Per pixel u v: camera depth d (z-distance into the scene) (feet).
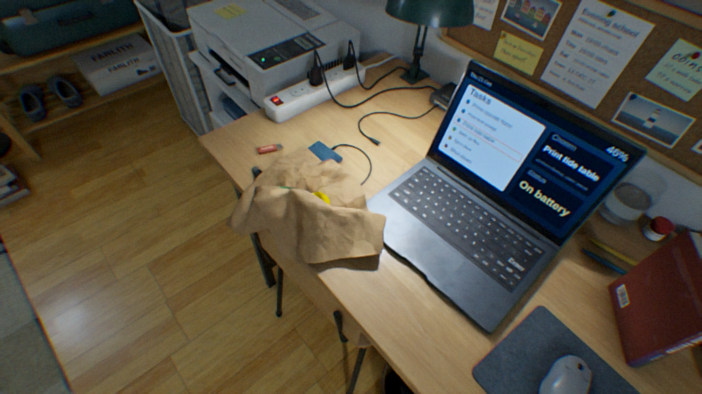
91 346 4.113
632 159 1.797
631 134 2.308
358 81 3.153
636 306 1.851
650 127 2.205
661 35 1.950
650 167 2.356
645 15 1.959
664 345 1.634
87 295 4.467
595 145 1.884
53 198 5.321
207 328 4.286
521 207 2.253
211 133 2.753
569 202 2.057
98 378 3.920
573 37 2.277
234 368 4.036
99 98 5.939
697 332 1.482
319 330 4.322
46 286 4.515
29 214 5.140
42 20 4.702
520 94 2.050
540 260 2.152
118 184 5.522
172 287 4.573
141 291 4.526
